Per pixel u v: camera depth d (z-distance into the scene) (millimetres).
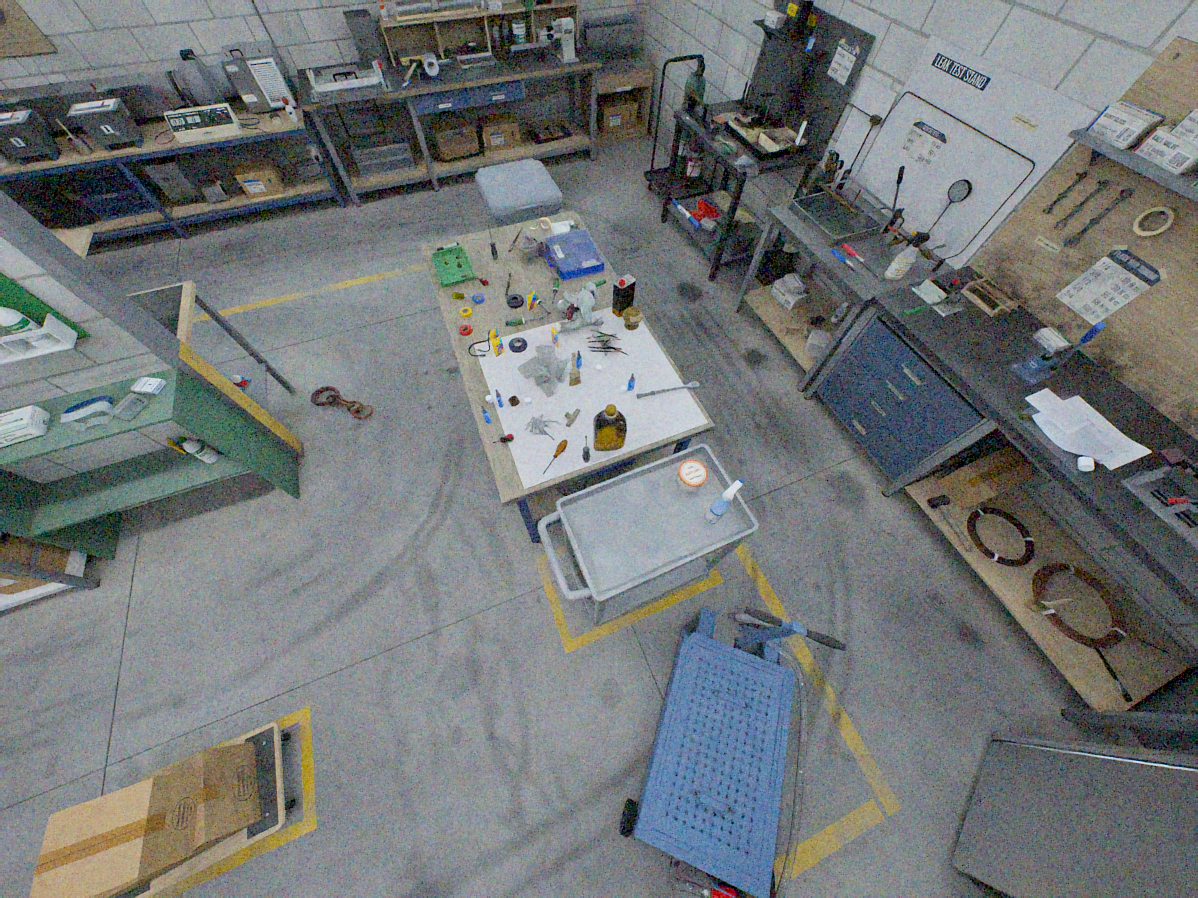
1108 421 1811
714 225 3620
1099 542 2208
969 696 2058
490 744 1931
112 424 1728
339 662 2090
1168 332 1745
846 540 2449
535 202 2663
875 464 2708
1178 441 1766
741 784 1732
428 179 4103
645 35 4383
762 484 2624
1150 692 1924
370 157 3871
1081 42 1726
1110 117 1608
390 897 1674
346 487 2570
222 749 1649
